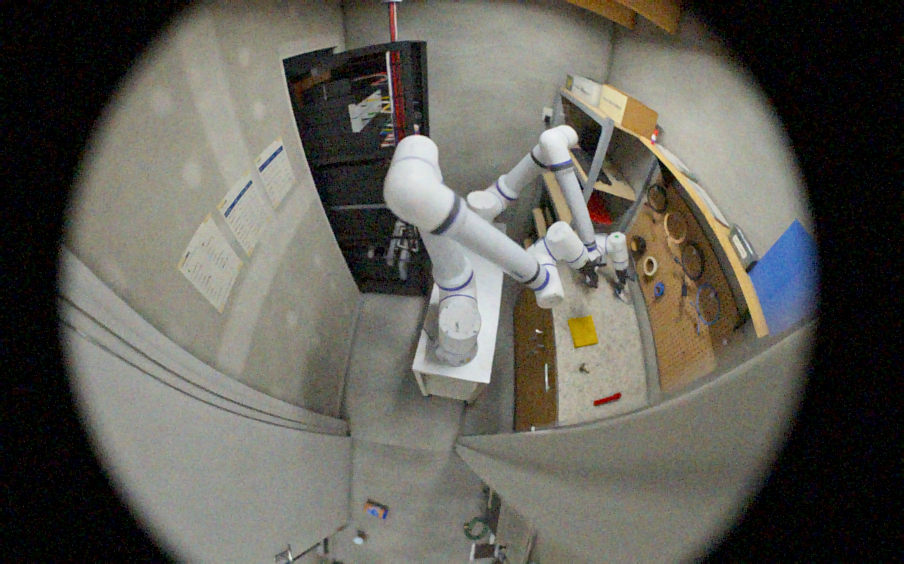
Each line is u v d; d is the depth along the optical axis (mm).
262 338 894
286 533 483
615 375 951
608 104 754
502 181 1317
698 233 561
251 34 274
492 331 1231
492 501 996
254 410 683
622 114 671
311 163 1144
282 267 1045
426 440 1612
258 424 642
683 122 452
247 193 707
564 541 88
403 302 2231
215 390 484
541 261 860
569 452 150
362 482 1397
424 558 982
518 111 1413
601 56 774
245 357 763
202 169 426
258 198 785
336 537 1040
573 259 840
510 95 1310
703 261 524
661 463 52
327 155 1172
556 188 1666
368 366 1924
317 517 794
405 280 2246
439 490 1383
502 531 668
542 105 1323
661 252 866
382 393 1808
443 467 1492
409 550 1033
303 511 701
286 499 623
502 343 2015
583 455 128
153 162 205
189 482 197
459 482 1418
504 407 1733
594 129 1159
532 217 2198
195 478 227
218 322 616
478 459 509
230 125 473
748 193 216
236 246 703
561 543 89
